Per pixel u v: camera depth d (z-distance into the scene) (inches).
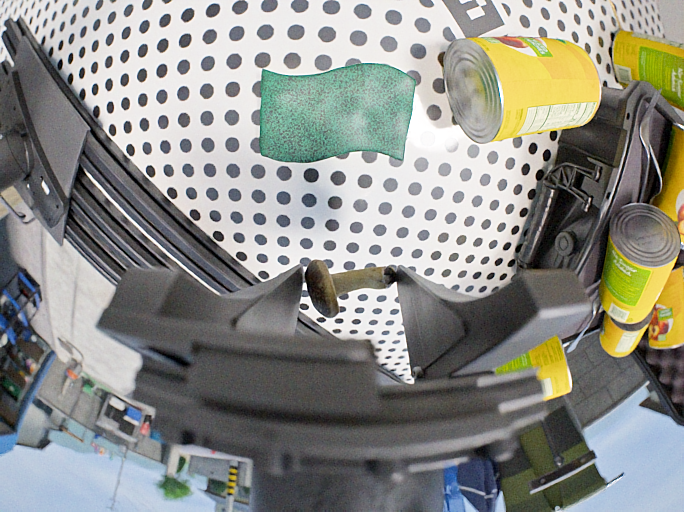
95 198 6.81
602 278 6.39
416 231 9.24
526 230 9.38
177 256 8.00
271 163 7.45
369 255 9.83
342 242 9.41
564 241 7.03
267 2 4.34
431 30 5.01
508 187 8.14
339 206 8.51
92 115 5.19
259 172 7.59
